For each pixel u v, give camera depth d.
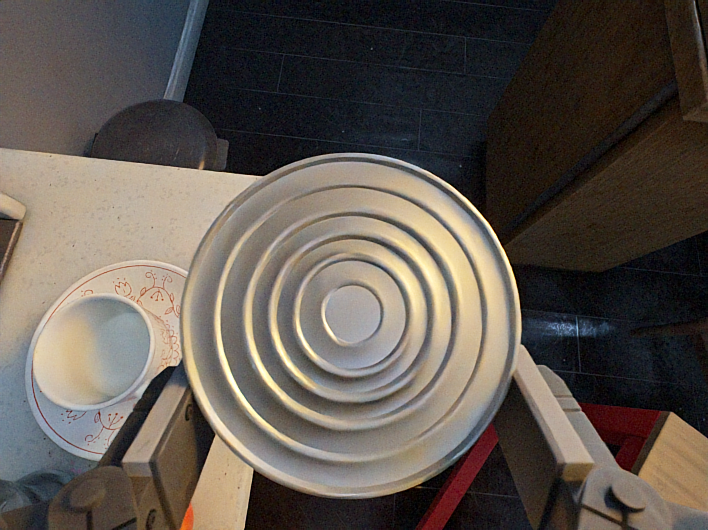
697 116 0.448
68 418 0.316
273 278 0.100
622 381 1.080
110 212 0.382
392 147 1.260
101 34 0.879
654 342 1.114
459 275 0.102
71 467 0.320
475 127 1.293
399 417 0.095
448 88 1.333
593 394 1.067
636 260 1.182
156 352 0.286
